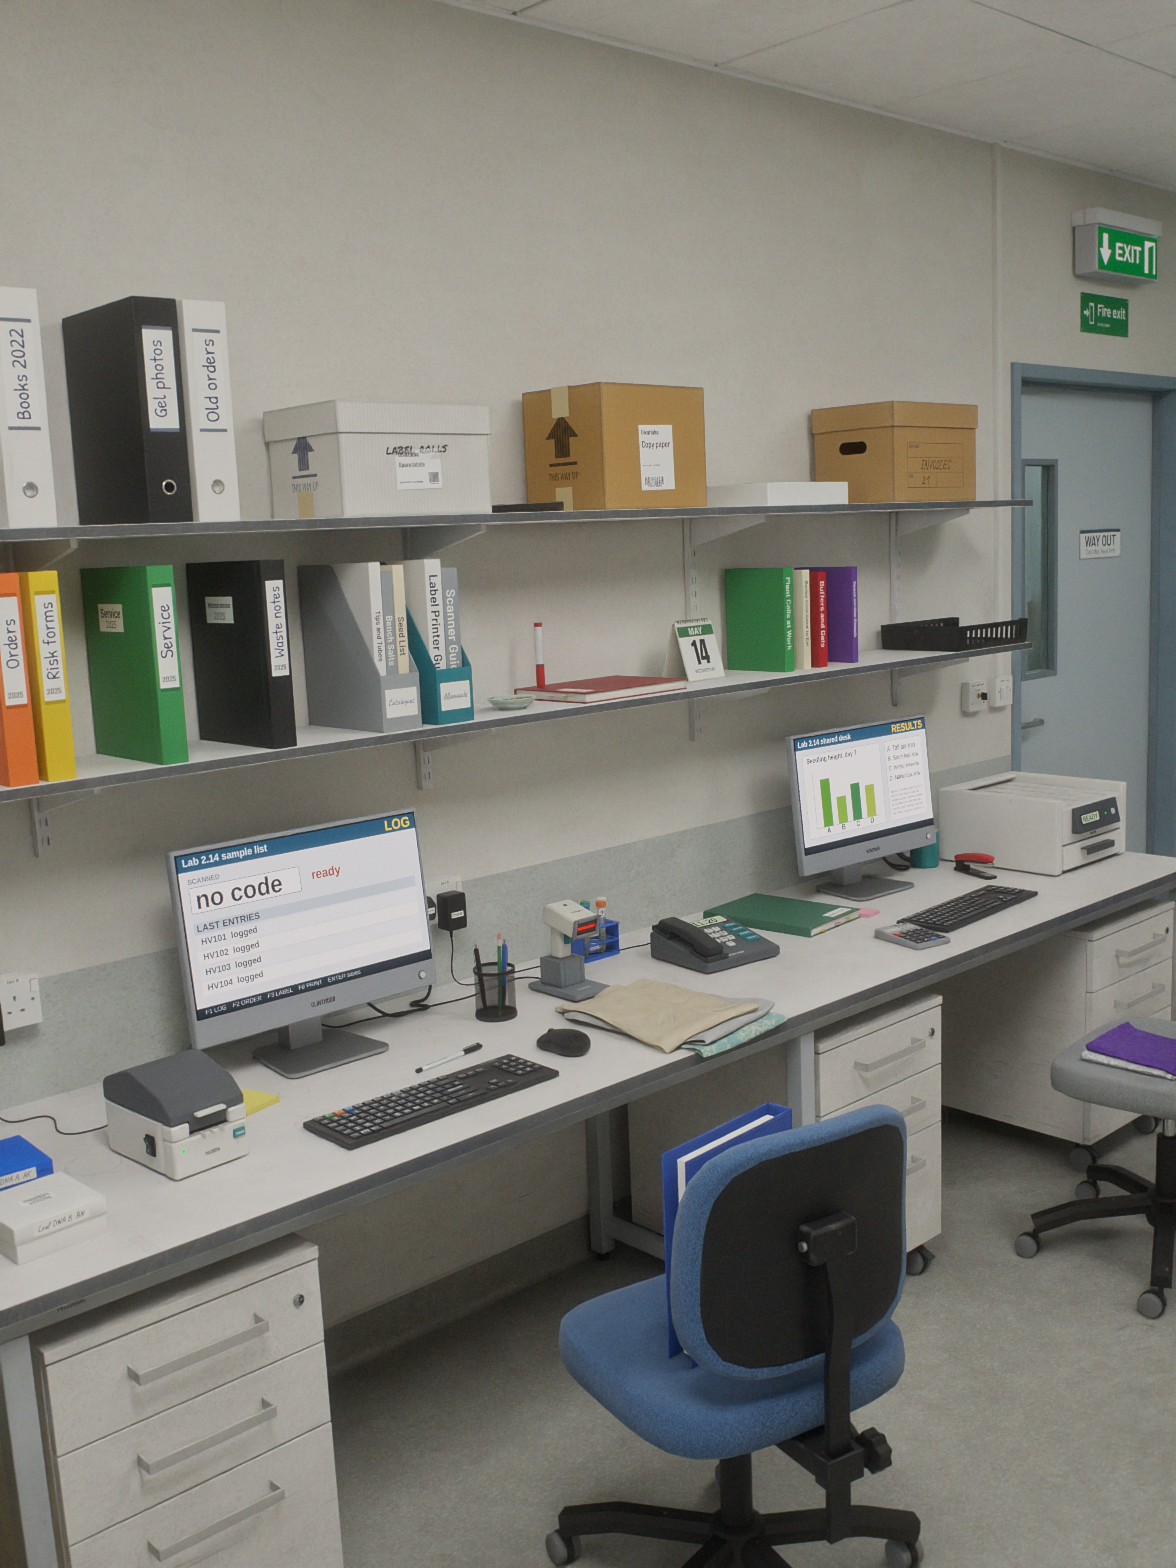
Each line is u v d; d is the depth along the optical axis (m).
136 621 2.413
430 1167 2.344
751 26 3.168
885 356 3.987
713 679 3.425
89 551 2.566
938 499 3.756
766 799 3.824
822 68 3.482
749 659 3.592
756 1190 1.972
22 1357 1.917
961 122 3.999
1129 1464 2.646
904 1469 2.667
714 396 3.562
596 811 3.427
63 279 2.490
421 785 3.070
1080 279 4.605
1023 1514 2.527
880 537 4.042
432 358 3.008
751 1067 3.147
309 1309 2.228
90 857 2.619
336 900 2.744
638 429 3.058
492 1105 2.482
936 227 4.088
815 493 3.469
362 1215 3.062
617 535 3.393
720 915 3.401
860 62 3.446
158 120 2.574
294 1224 2.182
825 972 3.143
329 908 2.734
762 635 3.551
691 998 2.920
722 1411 2.040
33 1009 2.530
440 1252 3.210
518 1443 2.799
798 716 3.879
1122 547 5.095
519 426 3.174
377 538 2.960
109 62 2.506
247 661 2.570
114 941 2.663
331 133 2.805
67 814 2.583
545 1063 2.671
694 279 3.482
